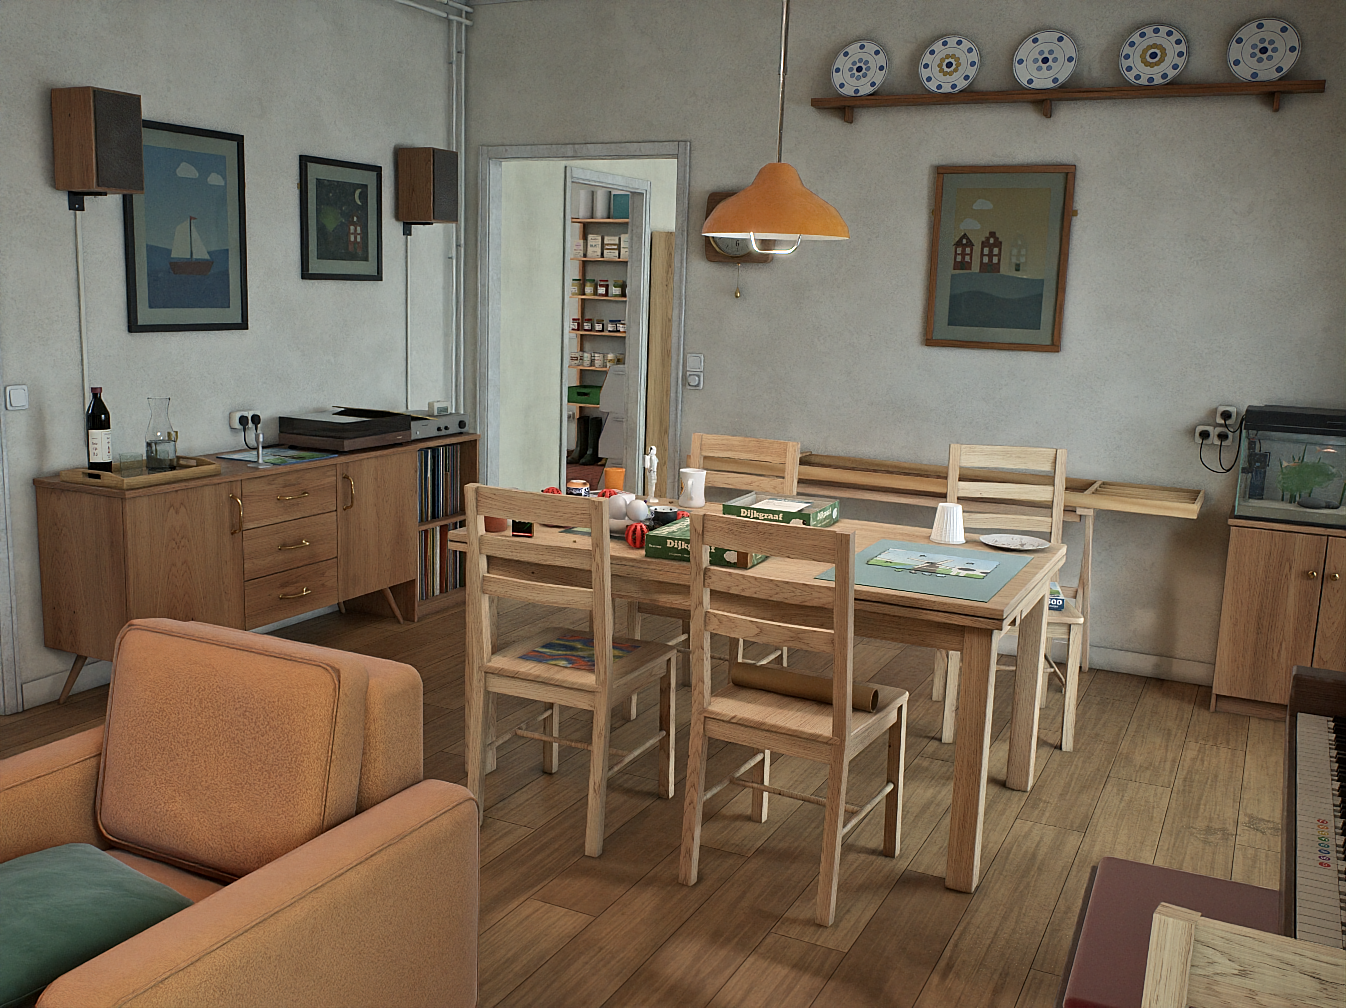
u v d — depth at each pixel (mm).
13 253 4007
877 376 5313
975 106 4977
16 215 4002
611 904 3022
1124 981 1809
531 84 5863
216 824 2139
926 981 2727
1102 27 4728
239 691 2125
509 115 5939
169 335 4600
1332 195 4466
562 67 5777
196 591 4270
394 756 2171
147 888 1947
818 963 2787
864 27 5130
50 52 4047
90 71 4186
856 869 3245
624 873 3183
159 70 4435
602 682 3222
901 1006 2628
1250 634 4462
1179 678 4923
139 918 1877
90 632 4132
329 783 2074
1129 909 2023
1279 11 4459
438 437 5524
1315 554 4332
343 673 2084
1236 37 4497
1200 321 4719
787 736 2985
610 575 3172
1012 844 3421
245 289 4879
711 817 3535
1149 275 4777
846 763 2924
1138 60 4638
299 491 4669
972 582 3198
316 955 1846
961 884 3137
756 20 5331
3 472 4042
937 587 3132
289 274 5114
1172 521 4864
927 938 2909
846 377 5375
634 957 2788
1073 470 5005
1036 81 4795
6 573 4092
